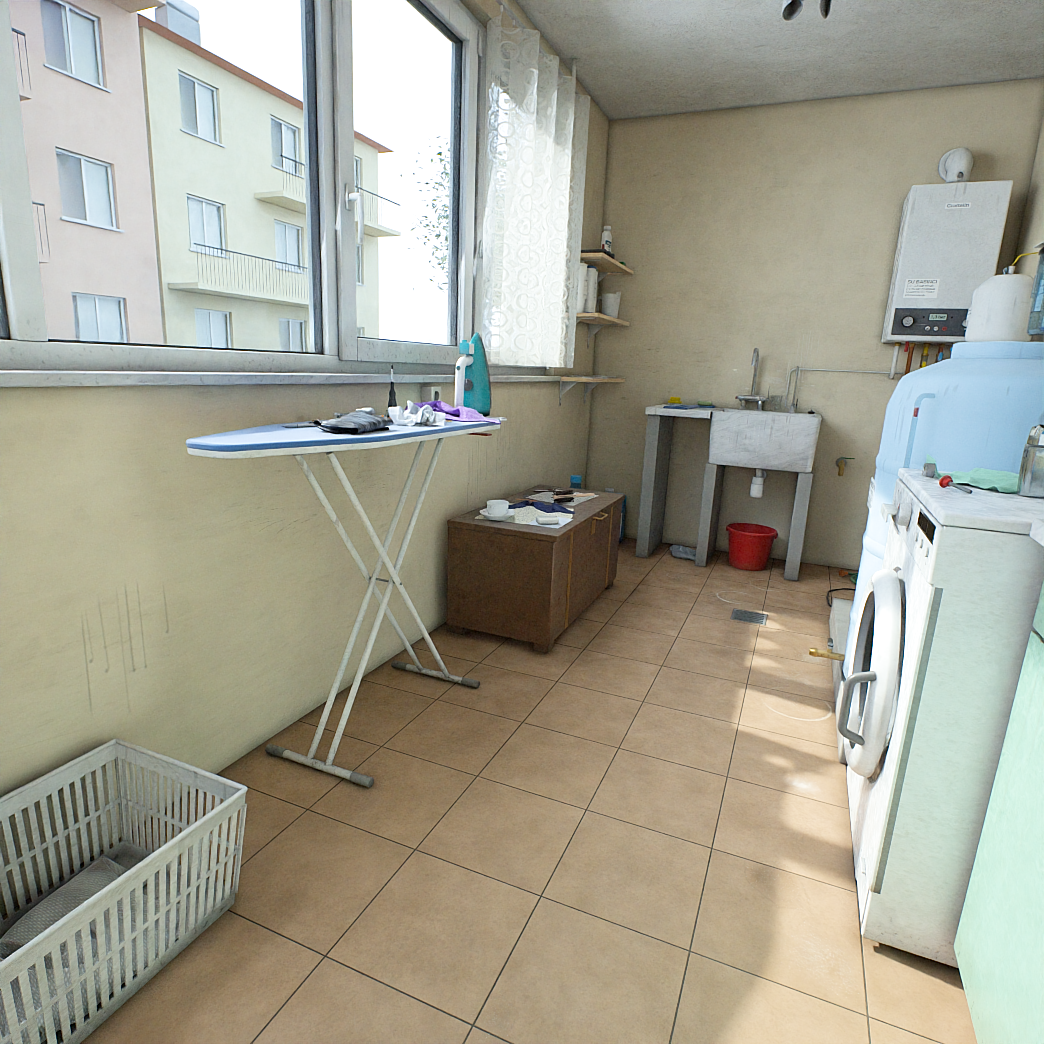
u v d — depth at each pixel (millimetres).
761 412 3669
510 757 1806
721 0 2511
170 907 1123
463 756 1800
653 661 2444
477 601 2525
